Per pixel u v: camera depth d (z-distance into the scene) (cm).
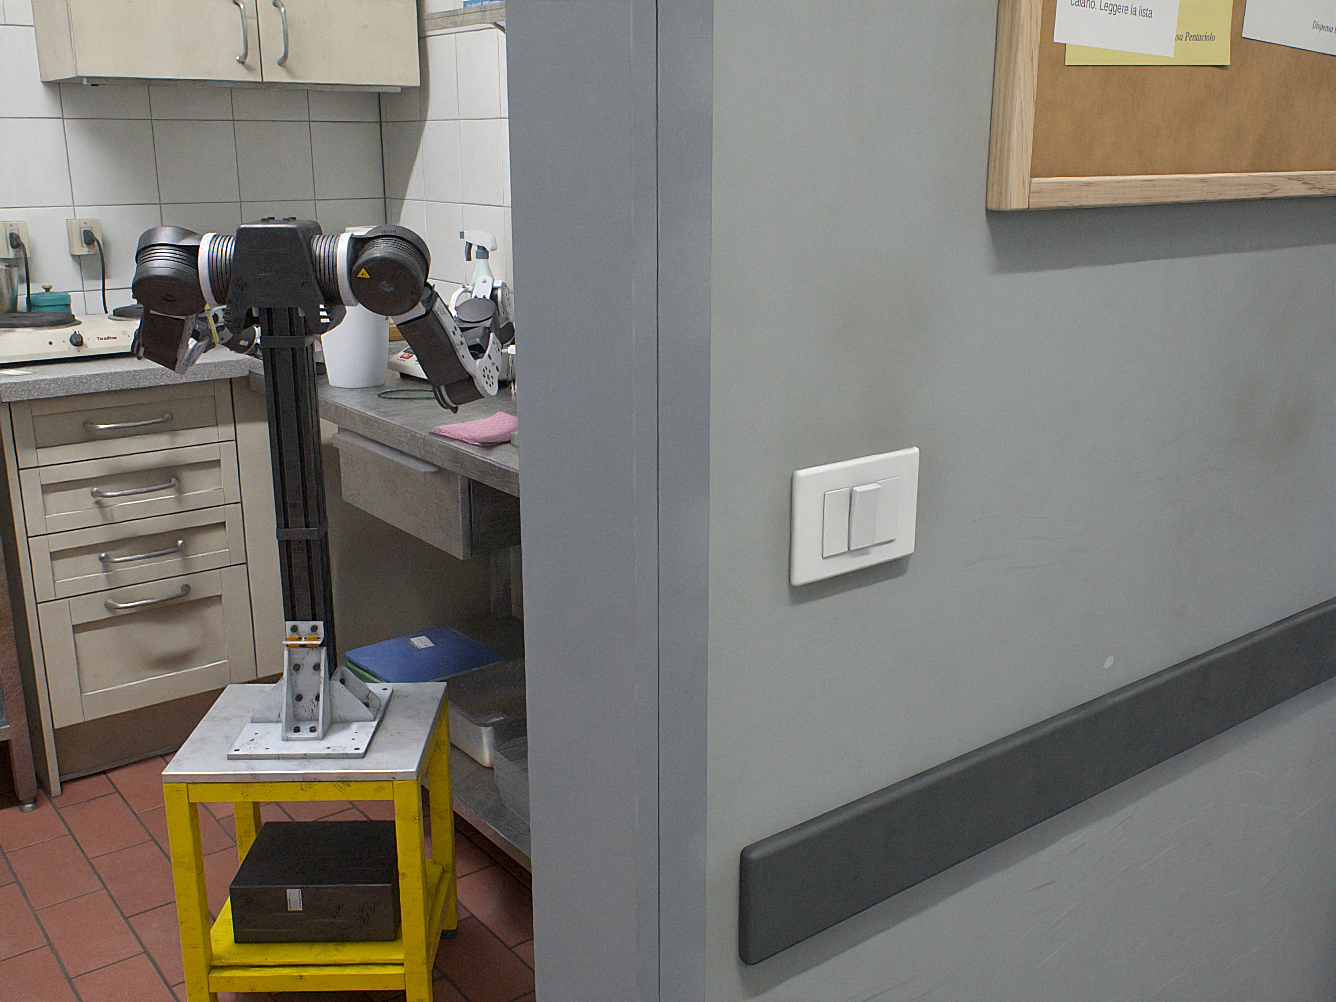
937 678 98.7
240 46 291.5
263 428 287.1
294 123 334.6
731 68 74.7
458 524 210.8
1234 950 141.7
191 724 298.0
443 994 211.9
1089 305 100.7
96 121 305.9
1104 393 104.4
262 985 195.5
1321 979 158.9
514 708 271.1
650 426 75.7
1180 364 110.4
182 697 295.3
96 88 304.4
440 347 189.7
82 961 220.3
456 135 317.8
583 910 89.0
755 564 84.2
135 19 277.1
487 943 225.4
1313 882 151.1
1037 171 91.2
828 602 89.3
